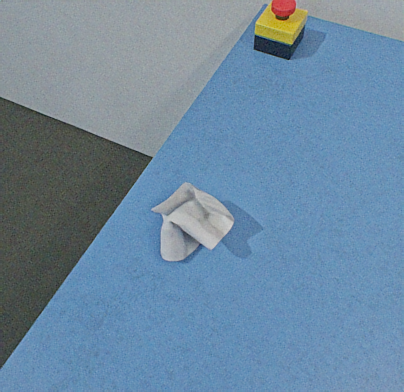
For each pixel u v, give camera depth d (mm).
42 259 1373
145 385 469
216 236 507
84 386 471
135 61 1197
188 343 492
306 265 538
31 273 1349
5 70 1575
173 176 617
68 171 1557
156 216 582
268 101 689
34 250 1391
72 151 1606
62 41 1280
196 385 468
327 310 507
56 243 1402
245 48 759
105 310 515
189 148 643
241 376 471
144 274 538
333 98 688
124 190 1504
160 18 1030
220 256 548
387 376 466
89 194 1500
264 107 683
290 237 559
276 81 713
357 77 712
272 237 560
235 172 617
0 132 1668
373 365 472
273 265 539
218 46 1015
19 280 1338
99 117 1526
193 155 636
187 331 499
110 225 577
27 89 1610
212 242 499
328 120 664
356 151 630
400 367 470
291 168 618
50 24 1243
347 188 596
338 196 590
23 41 1375
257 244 555
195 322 504
